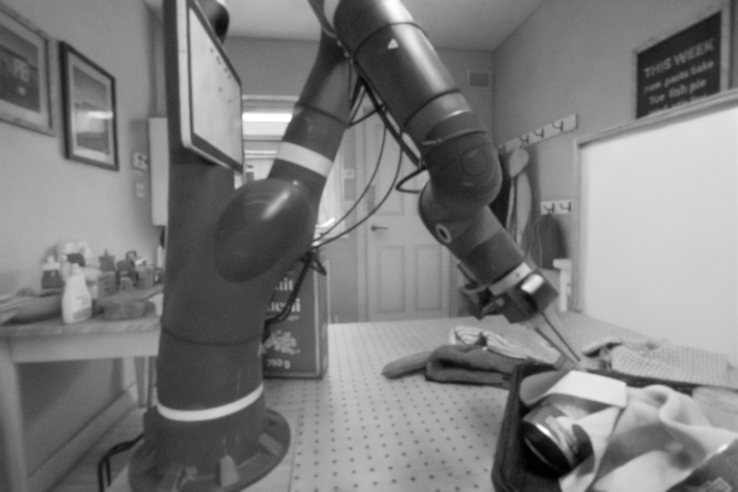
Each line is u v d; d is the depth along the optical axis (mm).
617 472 380
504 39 2930
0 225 1228
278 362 759
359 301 3086
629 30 1764
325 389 713
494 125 3162
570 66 2193
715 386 503
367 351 917
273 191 458
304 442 541
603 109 1949
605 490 363
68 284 1139
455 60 3093
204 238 429
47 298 1154
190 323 412
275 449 475
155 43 2497
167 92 439
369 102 2993
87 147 1713
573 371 489
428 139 412
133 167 2171
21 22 1301
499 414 610
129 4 2138
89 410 1686
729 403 426
